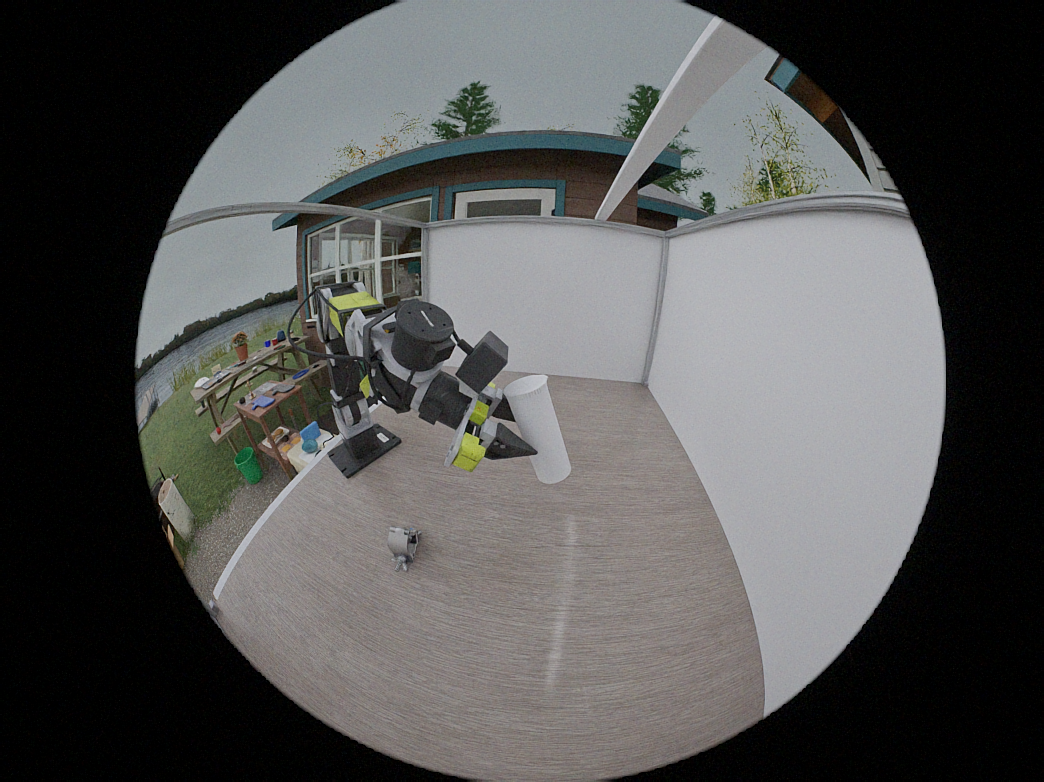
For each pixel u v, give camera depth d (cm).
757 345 34.4
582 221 75.6
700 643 16.3
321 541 27.1
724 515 36.6
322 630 12.4
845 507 10.3
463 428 24.7
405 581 26.4
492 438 25.5
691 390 60.3
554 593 28.2
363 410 46.7
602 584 29.3
